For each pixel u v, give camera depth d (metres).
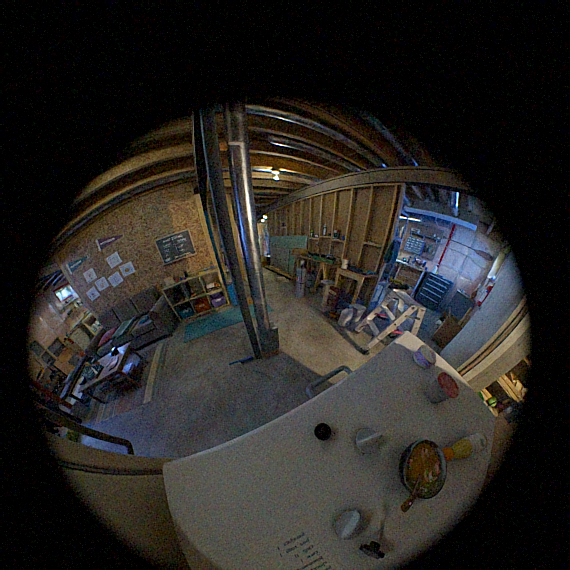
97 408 0.907
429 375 0.316
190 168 0.708
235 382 1.289
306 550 0.090
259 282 0.856
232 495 0.172
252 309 2.339
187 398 1.160
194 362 1.504
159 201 0.984
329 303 2.249
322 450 0.232
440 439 0.177
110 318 1.469
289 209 2.772
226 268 4.488
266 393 1.193
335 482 0.183
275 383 1.264
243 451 0.238
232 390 1.226
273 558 0.079
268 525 0.132
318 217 2.194
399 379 0.327
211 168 0.295
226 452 0.235
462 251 1.112
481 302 0.651
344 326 1.831
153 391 1.194
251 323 1.111
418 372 0.332
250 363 1.457
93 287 1.070
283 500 0.168
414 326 1.012
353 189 1.208
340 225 1.890
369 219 1.358
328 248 2.440
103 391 0.968
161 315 1.667
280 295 2.727
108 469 0.107
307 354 1.508
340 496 0.161
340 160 0.789
